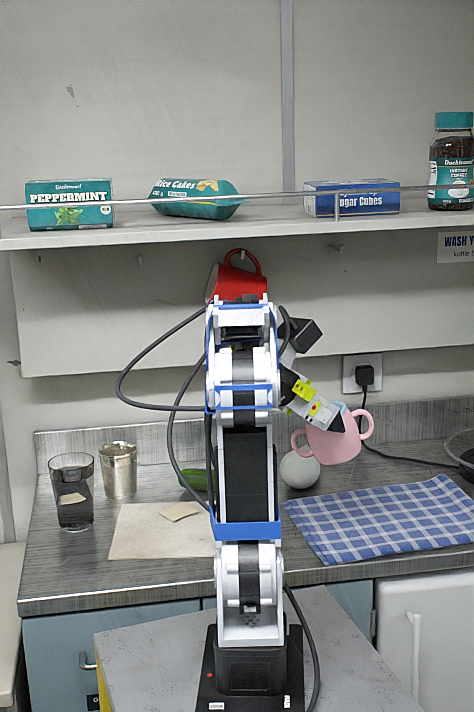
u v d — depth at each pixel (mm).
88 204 1330
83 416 1720
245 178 1640
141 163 1602
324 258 1611
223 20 1555
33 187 1376
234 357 955
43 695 1341
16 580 1623
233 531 999
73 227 1399
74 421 1720
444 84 1650
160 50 1553
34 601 1288
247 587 988
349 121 1641
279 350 1240
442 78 1646
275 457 990
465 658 1430
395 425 1819
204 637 1145
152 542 1436
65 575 1350
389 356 1788
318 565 1355
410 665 1416
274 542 1010
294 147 1638
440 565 1383
